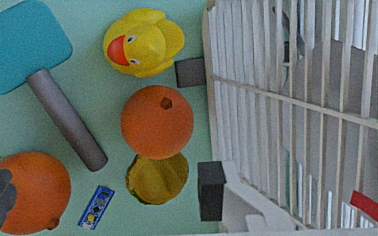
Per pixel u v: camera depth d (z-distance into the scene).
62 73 0.335
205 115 0.418
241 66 0.394
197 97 0.407
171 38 0.340
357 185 0.217
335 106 0.254
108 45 0.324
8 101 0.320
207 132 0.426
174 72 0.386
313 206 0.509
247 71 0.311
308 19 0.225
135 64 0.298
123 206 0.402
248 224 0.096
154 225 0.427
